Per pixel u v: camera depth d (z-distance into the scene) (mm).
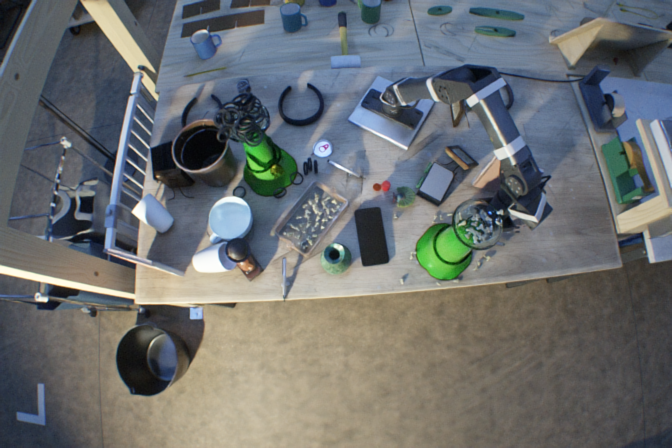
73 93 2111
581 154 1064
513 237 989
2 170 647
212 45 1181
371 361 1650
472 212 722
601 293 1720
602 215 1006
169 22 2262
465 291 1737
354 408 1589
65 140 1118
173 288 952
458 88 678
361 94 1118
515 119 1097
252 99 771
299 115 1098
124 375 1434
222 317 1706
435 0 1301
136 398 1585
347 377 1630
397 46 1226
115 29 1027
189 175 1046
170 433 1541
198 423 1560
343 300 1730
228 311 1715
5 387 1562
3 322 1671
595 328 1669
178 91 1134
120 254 792
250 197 1024
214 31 1258
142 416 1560
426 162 1052
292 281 959
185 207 1018
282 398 1602
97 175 1926
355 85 1129
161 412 1569
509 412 1567
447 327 1690
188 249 983
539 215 729
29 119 729
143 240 990
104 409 1561
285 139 1075
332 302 1728
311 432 1557
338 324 1699
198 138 972
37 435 1496
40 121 2056
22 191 1907
